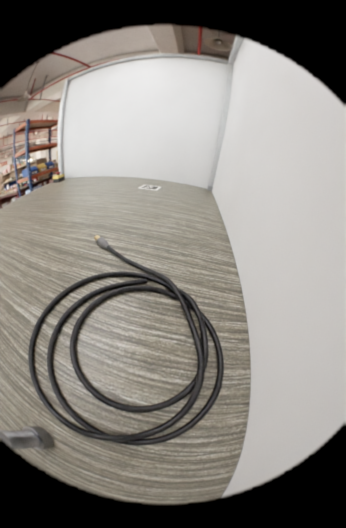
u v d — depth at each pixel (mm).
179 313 184
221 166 564
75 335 134
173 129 603
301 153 82
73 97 409
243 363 134
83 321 155
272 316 128
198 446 60
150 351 143
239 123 291
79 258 236
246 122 234
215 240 333
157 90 426
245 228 255
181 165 746
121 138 672
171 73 319
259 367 114
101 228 317
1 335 99
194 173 764
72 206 415
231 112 375
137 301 190
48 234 282
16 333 113
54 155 9244
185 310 177
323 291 66
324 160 52
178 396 102
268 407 67
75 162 797
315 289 76
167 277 209
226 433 70
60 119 515
